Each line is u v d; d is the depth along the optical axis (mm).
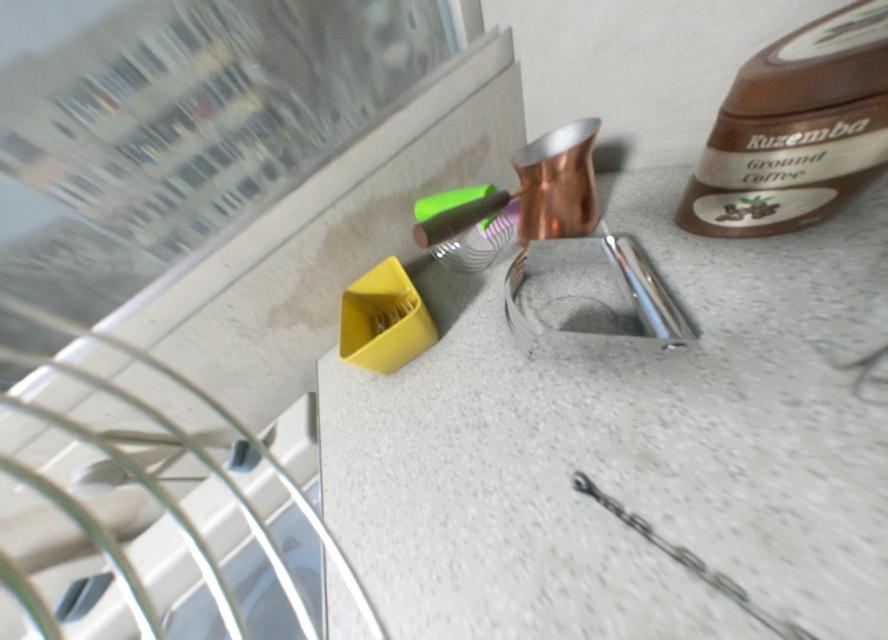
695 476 91
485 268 236
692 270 143
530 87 263
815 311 104
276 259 227
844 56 84
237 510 233
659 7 161
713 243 147
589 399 126
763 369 101
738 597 71
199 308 220
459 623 97
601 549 91
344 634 113
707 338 117
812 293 108
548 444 122
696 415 102
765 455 86
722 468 89
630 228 189
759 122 106
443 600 104
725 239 145
